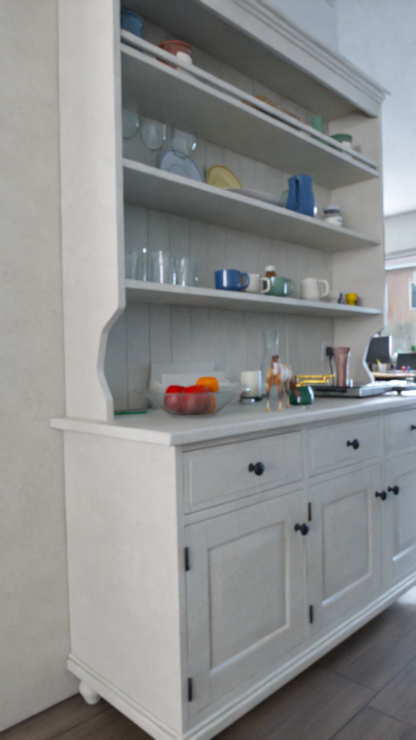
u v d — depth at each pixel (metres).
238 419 1.228
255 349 1.932
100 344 1.275
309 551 1.407
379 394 1.949
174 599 1.080
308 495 1.404
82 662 1.354
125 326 1.519
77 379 1.349
